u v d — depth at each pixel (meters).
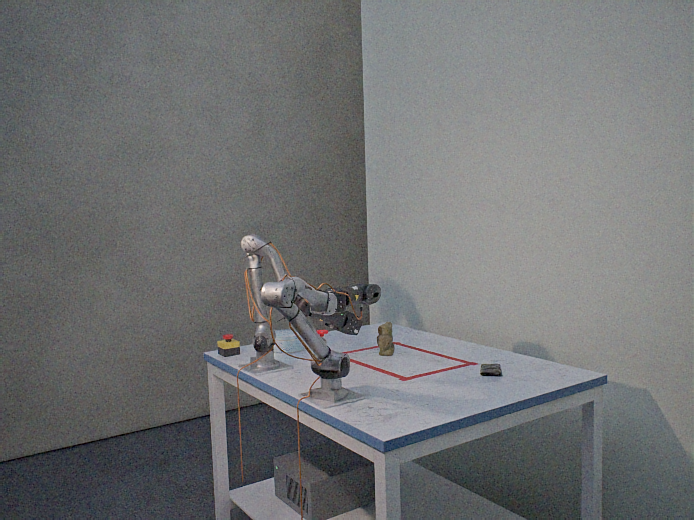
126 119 3.977
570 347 2.439
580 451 2.440
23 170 3.672
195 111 4.223
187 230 4.245
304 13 4.635
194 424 4.263
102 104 3.892
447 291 2.985
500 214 2.677
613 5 2.180
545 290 2.515
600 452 2.156
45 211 3.751
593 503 2.153
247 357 2.518
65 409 3.885
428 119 2.998
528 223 2.558
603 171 2.262
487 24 2.652
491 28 2.636
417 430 1.676
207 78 4.255
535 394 1.946
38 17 3.665
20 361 3.727
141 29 3.994
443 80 2.894
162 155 4.119
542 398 1.950
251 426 4.192
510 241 2.643
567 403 2.037
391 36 3.173
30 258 3.722
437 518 2.430
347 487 2.492
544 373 2.169
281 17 4.533
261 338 2.277
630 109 2.160
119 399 4.064
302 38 4.639
